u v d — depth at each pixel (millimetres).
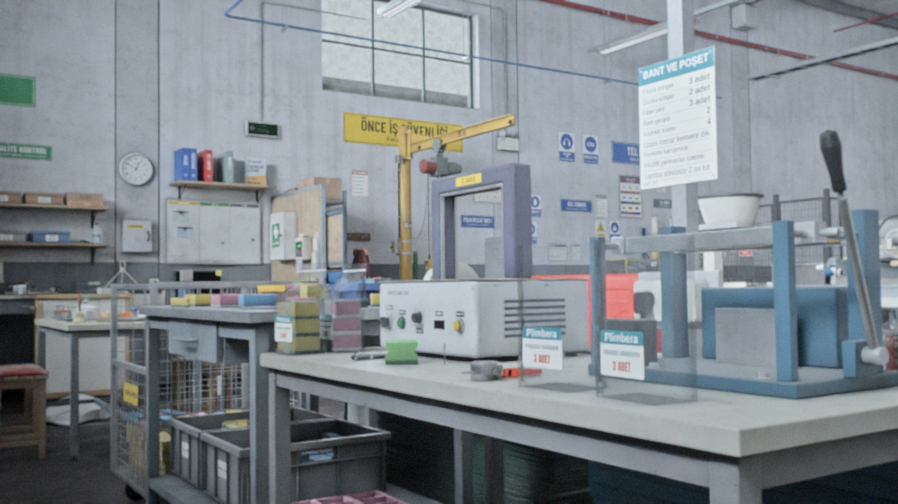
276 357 1976
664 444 1005
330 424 3029
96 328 4696
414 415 1488
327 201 8431
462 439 2482
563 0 11141
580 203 11368
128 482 3470
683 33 1812
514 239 1792
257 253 8892
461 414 1365
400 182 9451
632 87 11981
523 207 1807
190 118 8580
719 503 933
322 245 7921
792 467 970
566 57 11335
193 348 2593
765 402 1092
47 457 4759
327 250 7976
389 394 1564
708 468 951
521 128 10876
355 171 9562
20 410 6693
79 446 5087
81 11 8057
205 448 2773
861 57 15094
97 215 8066
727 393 1187
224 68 8790
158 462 3059
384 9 9277
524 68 10940
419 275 9970
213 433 2801
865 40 15183
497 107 10681
